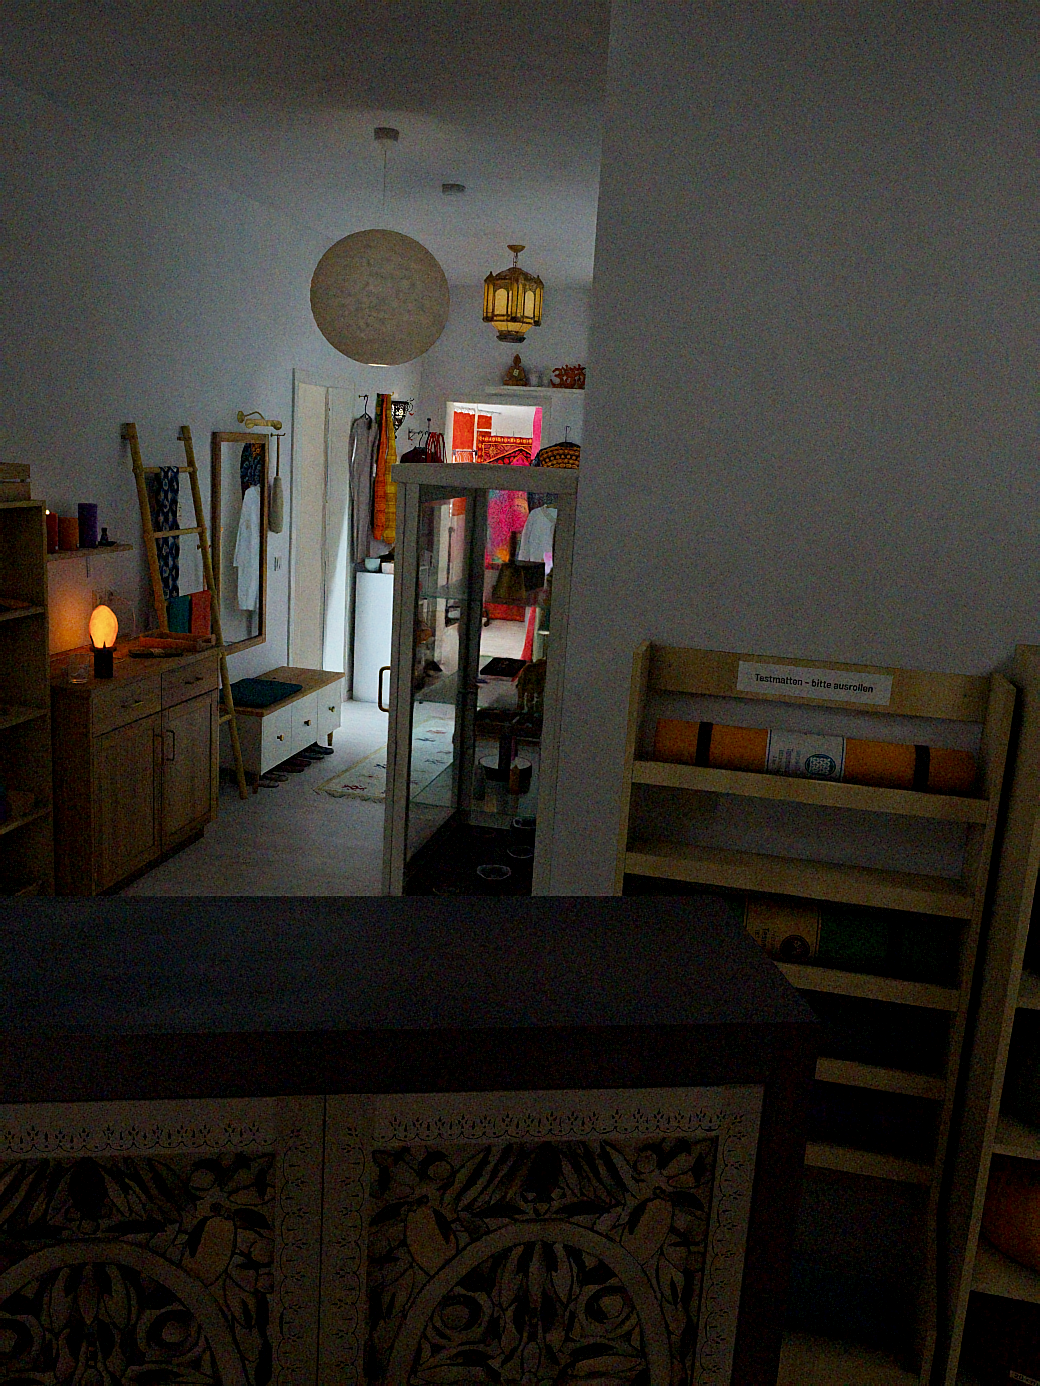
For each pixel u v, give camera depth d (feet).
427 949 5.146
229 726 18.835
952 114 6.982
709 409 7.609
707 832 8.152
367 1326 4.754
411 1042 4.463
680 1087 4.679
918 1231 7.936
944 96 6.973
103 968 4.782
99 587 16.356
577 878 8.428
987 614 7.476
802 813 7.981
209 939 5.111
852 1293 7.832
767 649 7.822
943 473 7.373
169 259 17.265
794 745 7.486
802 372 7.442
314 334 22.741
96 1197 4.483
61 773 13.847
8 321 13.888
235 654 20.794
